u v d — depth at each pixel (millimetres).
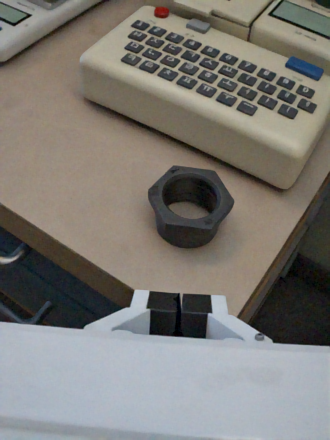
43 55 405
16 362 107
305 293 1131
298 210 321
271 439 86
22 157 341
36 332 120
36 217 313
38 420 90
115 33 349
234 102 308
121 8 448
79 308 450
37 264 436
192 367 108
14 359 108
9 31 389
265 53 341
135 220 314
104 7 449
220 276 293
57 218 313
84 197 323
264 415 92
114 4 452
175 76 320
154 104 328
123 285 290
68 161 339
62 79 388
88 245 303
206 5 352
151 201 293
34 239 322
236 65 332
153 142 351
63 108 369
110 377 103
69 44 414
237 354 113
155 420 91
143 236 307
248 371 106
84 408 93
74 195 323
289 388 101
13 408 92
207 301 161
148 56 331
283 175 310
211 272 295
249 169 323
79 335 119
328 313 1104
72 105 371
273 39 341
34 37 400
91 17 439
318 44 330
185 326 156
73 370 105
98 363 108
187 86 315
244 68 327
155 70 324
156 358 111
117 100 345
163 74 320
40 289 482
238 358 111
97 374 104
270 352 114
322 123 311
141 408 94
